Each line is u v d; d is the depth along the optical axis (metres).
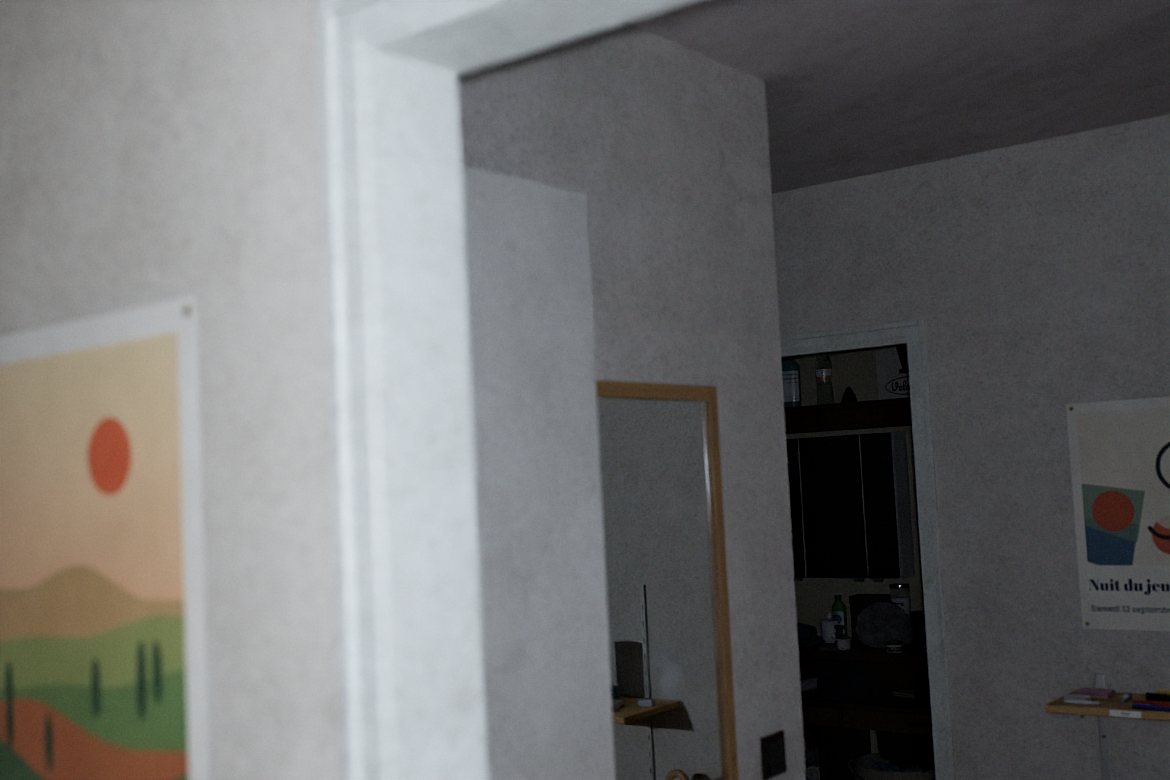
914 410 3.496
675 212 2.382
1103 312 3.193
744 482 2.495
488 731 1.563
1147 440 3.120
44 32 1.304
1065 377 3.247
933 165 3.478
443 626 1.016
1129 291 3.157
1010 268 3.341
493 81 2.006
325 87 1.015
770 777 2.464
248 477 1.081
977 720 3.364
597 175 2.200
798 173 3.540
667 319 2.332
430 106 1.052
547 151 2.098
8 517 1.320
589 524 1.751
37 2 1.314
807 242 3.709
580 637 1.716
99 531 1.216
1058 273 3.264
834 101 2.863
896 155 3.388
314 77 1.042
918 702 5.297
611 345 2.192
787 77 2.671
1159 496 3.100
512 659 1.608
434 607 1.010
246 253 1.091
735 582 2.440
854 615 5.776
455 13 0.945
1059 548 3.245
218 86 1.121
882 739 5.486
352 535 0.992
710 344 2.439
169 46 1.168
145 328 1.177
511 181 1.681
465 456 1.051
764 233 2.636
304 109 1.048
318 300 1.032
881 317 3.561
